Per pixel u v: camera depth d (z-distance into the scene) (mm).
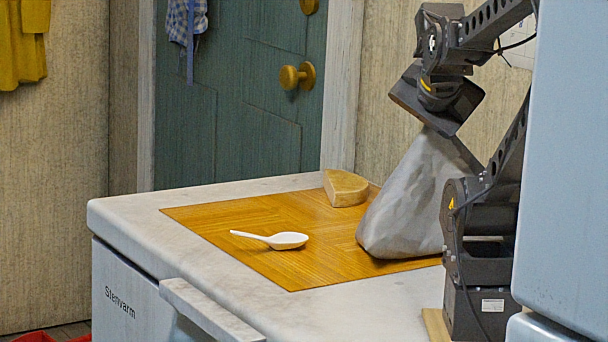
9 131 3353
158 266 1773
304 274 1685
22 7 3186
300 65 2541
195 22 2801
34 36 3234
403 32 2274
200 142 2971
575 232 901
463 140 2158
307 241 1825
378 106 2367
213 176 2934
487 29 1444
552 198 918
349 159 2446
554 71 902
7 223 3419
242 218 1919
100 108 3484
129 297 1886
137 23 3272
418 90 1701
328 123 2470
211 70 2894
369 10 2359
